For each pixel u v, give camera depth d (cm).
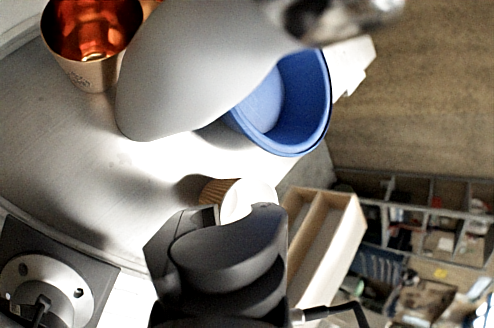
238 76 6.4
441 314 171.5
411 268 191.3
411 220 139.2
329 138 193.4
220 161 29.9
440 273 167.4
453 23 59.2
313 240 143.4
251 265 7.6
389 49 101.7
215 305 6.5
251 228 10.4
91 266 15.9
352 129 167.3
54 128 16.5
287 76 35.4
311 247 141.1
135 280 19.2
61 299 11.3
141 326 19.3
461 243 104.4
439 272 168.2
